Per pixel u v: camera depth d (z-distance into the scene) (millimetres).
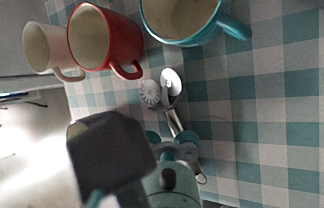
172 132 264
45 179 2353
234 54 219
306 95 192
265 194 237
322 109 188
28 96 2075
